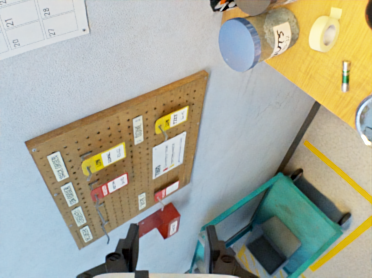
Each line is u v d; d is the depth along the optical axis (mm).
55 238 934
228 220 2194
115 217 1036
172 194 1264
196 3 658
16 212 745
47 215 832
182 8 644
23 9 448
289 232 2069
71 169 732
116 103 709
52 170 694
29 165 671
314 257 1584
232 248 3493
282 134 1639
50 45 520
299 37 577
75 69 582
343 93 551
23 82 533
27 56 507
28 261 925
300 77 613
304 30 562
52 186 731
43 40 501
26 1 443
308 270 2453
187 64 772
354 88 529
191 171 1177
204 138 1105
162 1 601
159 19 626
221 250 229
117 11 555
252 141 1431
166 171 1034
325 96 584
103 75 632
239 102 1086
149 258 1640
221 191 1648
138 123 765
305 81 607
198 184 1371
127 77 676
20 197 719
